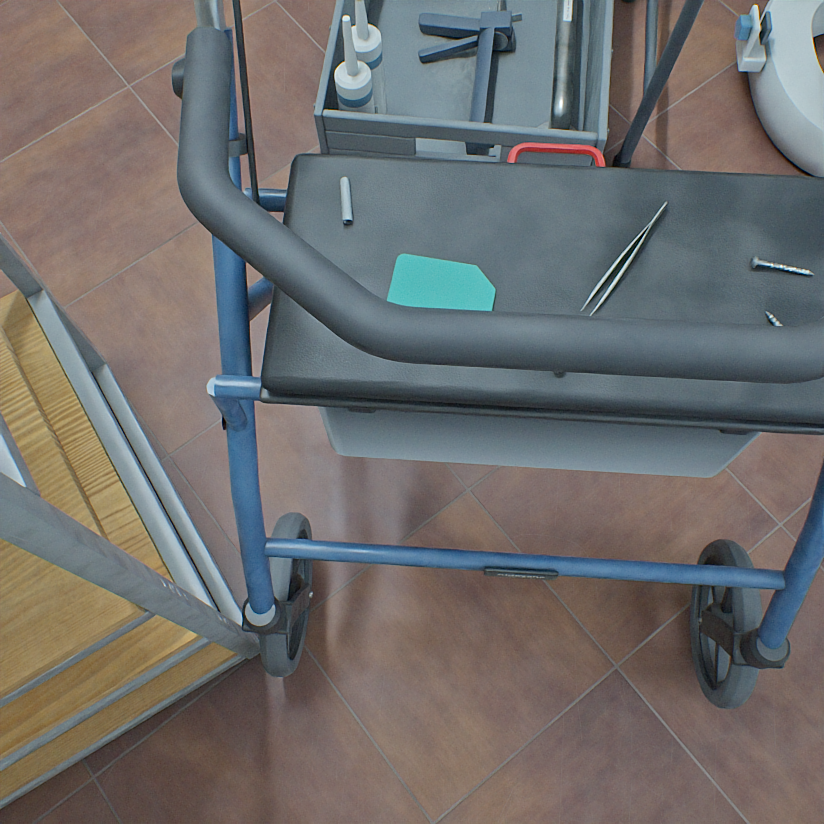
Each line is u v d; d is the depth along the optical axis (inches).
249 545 34.79
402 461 50.70
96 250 56.22
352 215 28.65
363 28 48.60
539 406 26.57
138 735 45.57
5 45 62.51
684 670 46.20
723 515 49.17
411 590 48.01
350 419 32.25
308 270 20.02
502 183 28.98
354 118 49.07
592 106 52.86
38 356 42.52
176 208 57.26
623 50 61.25
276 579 40.54
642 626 47.07
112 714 43.58
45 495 31.01
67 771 45.00
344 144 51.30
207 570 47.64
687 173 29.04
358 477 50.40
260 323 54.10
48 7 63.72
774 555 48.30
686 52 61.07
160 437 51.52
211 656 44.51
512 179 29.03
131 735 45.58
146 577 27.88
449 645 46.91
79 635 29.22
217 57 24.04
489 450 34.45
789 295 27.28
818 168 55.90
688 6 44.76
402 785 44.46
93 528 30.54
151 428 51.74
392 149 51.19
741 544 48.56
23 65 61.82
